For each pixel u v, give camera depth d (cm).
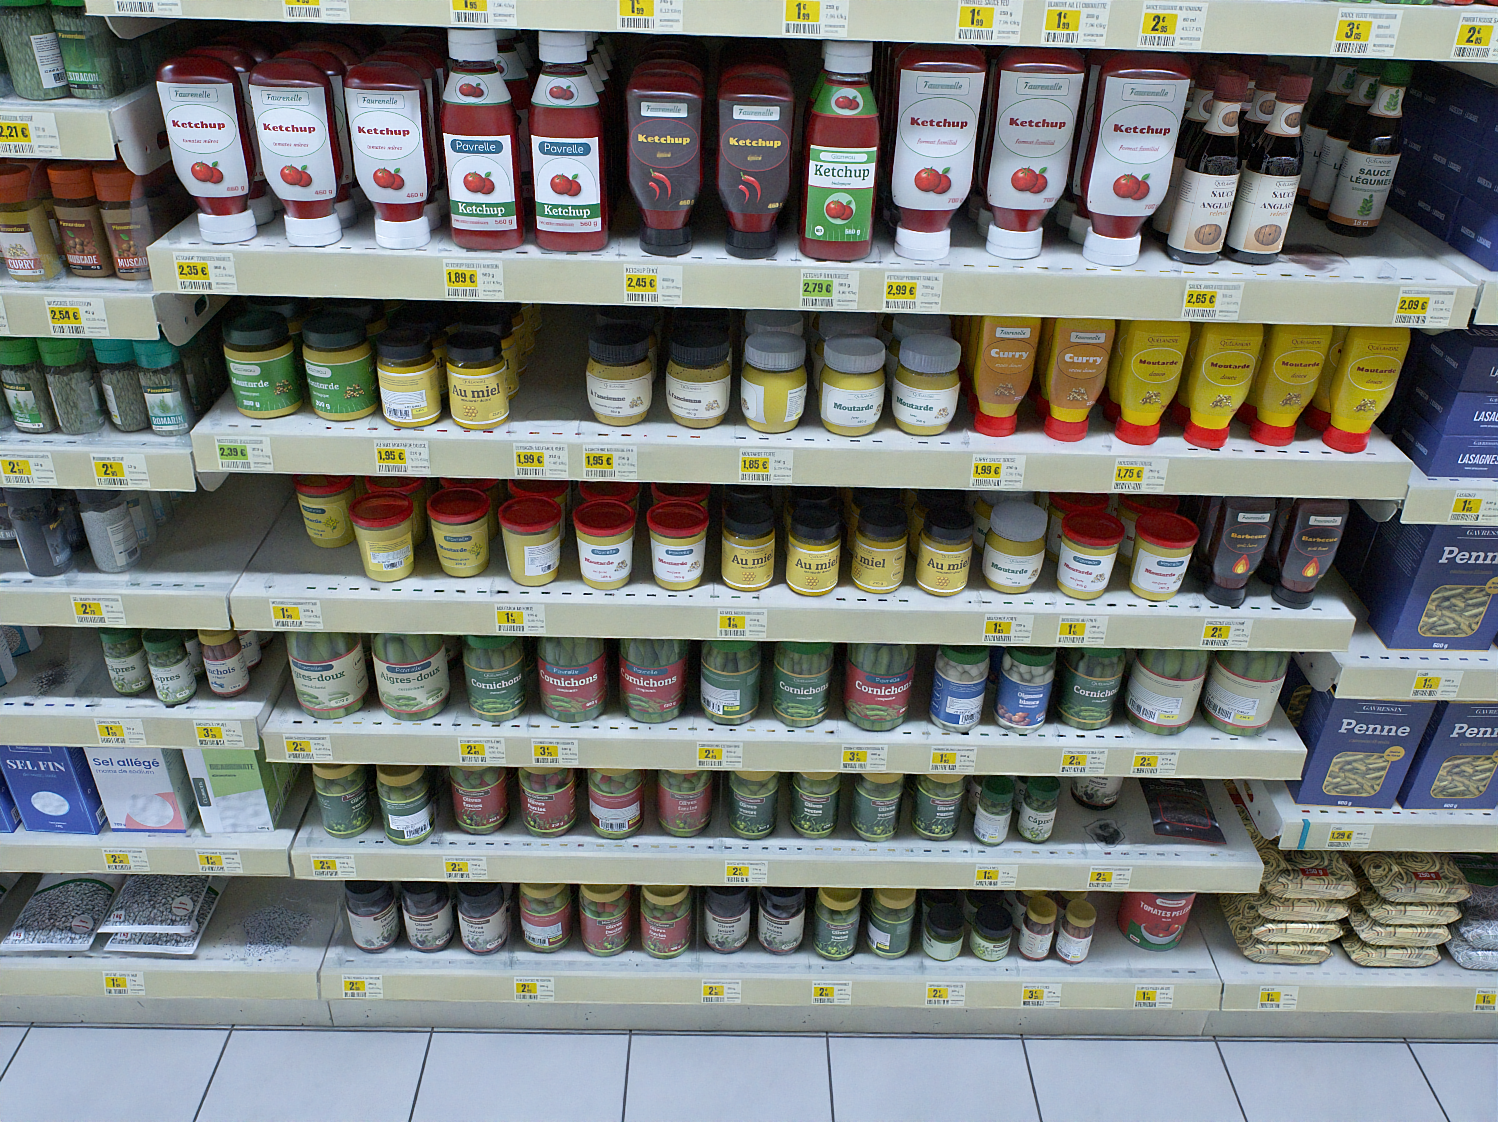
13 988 174.5
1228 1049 184.3
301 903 185.9
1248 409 138.1
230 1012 180.7
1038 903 178.0
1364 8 107.2
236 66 117.0
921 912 185.5
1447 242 132.5
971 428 135.9
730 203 118.6
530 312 146.5
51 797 159.3
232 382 130.3
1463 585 145.2
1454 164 130.8
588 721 154.6
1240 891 166.9
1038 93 115.3
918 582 145.5
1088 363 128.6
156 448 130.7
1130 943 184.6
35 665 157.3
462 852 162.8
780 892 174.7
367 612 140.8
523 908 175.4
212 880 184.7
